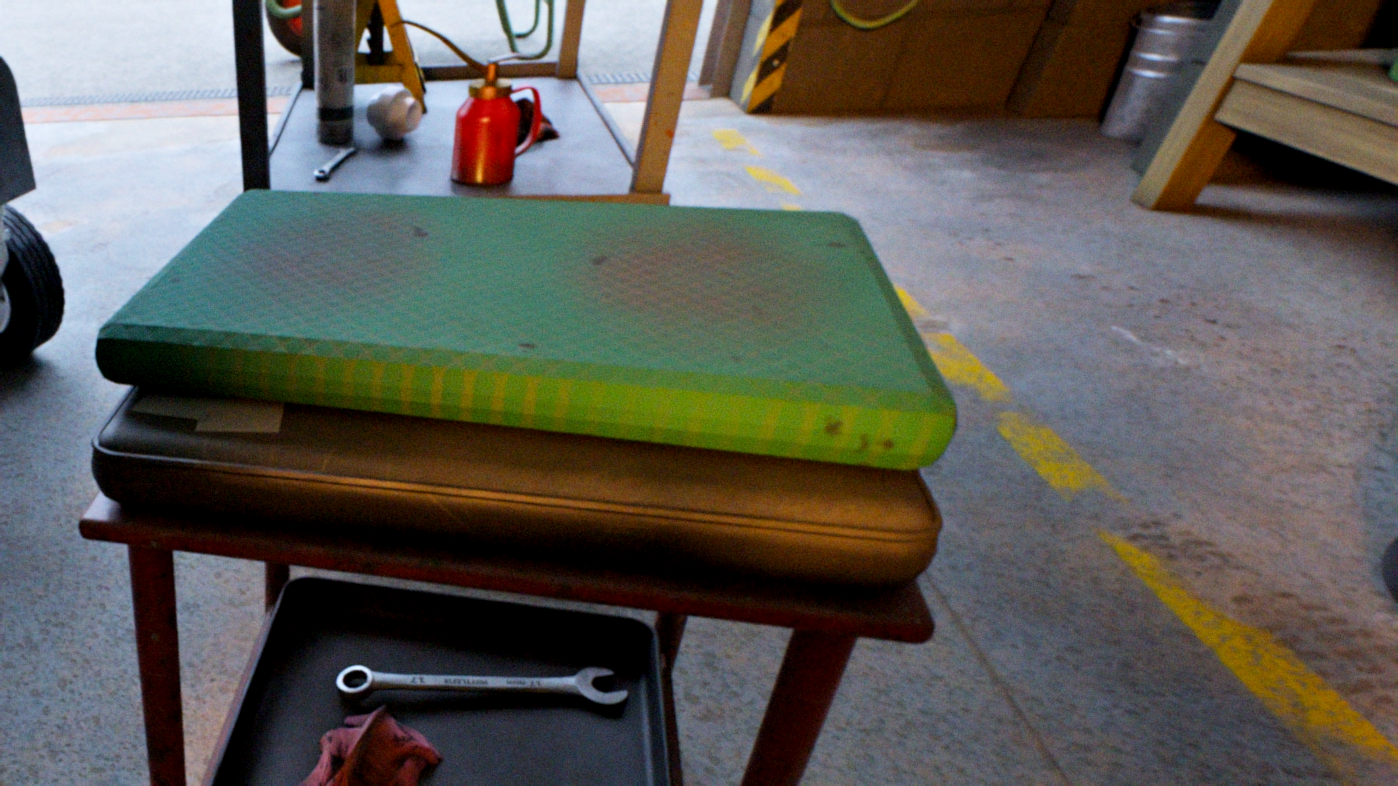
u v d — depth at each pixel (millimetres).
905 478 324
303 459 364
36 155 2529
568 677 670
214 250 465
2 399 1388
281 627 738
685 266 409
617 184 1061
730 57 2456
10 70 1188
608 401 339
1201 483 1022
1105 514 991
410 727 654
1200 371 1208
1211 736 757
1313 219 1566
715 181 1956
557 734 639
